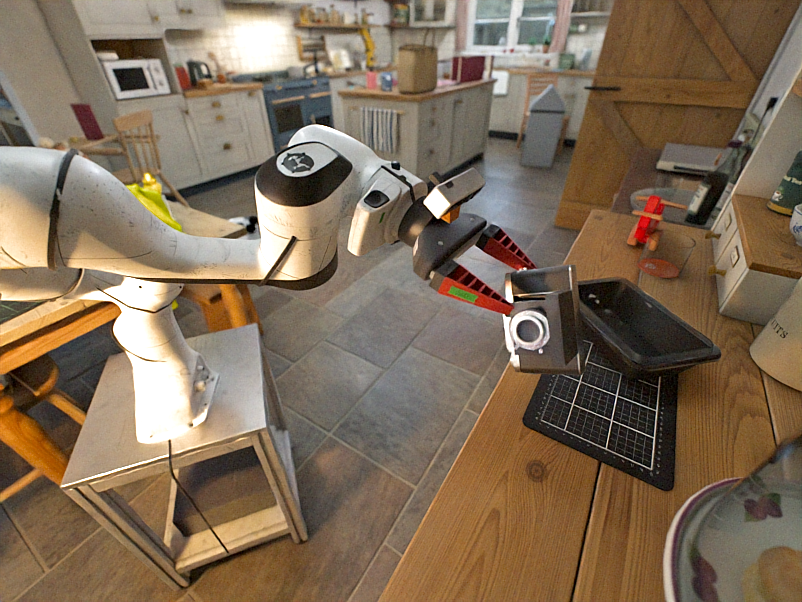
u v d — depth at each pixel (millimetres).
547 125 4172
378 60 6216
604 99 2471
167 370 801
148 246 390
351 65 5738
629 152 2552
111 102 2966
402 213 428
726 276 710
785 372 533
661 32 2185
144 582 1101
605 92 2449
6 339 879
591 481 428
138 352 761
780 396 525
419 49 2942
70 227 327
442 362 1827
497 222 3176
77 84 3116
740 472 435
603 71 2414
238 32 4145
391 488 1322
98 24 2719
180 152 3489
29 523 1239
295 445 1465
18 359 975
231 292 1477
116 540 1194
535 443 468
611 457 449
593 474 435
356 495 1304
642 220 759
